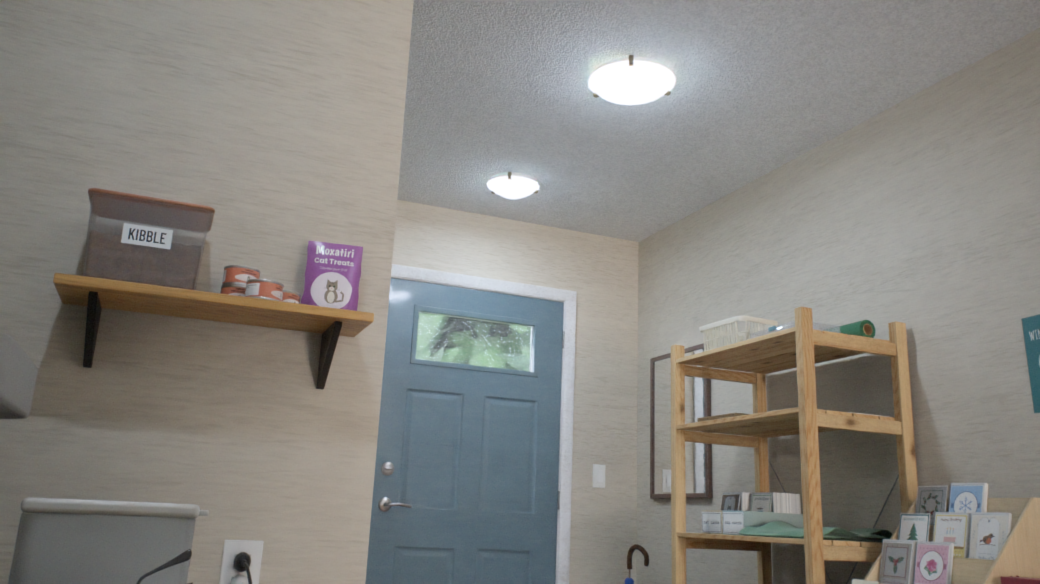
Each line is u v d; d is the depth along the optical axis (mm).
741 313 3864
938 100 2995
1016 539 2327
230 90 1814
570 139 3579
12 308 1575
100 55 1731
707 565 3847
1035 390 2517
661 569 4180
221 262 1730
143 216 1623
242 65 1836
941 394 2816
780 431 3307
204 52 1812
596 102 3256
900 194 3095
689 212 4344
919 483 2850
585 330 4584
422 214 4382
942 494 2638
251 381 1701
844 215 3343
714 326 3349
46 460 1542
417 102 3320
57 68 1696
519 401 4364
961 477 2706
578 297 4612
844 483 3155
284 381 1724
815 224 3490
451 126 3509
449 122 3475
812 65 2935
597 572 4308
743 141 3527
